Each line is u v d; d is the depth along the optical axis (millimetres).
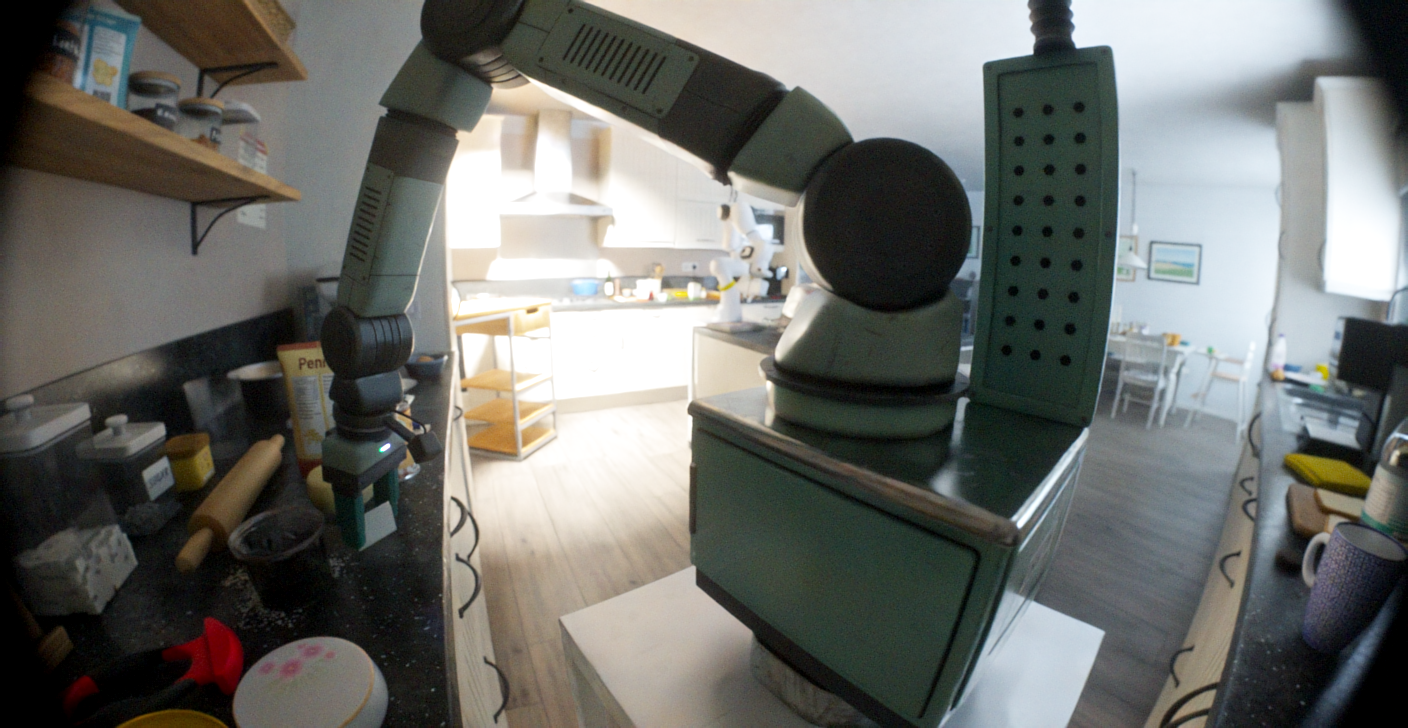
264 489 515
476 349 3231
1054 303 310
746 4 1900
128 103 413
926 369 282
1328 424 701
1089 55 247
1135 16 1322
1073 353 302
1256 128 1820
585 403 3792
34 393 264
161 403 565
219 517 364
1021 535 182
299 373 544
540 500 2309
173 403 605
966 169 4867
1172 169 3195
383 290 369
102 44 245
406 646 312
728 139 292
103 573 234
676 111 295
